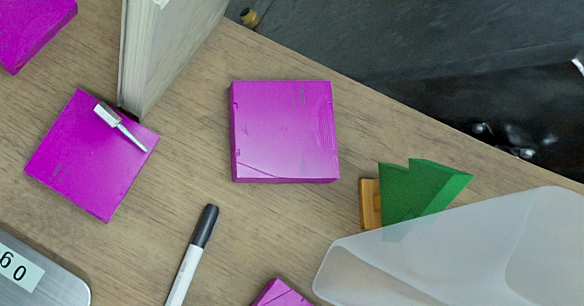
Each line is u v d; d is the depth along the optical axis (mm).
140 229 565
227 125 592
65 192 552
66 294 531
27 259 540
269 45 614
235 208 570
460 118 774
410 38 825
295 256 558
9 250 541
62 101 599
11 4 603
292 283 552
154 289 550
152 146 565
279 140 565
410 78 770
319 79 604
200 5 466
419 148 585
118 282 552
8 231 564
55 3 603
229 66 608
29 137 589
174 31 442
